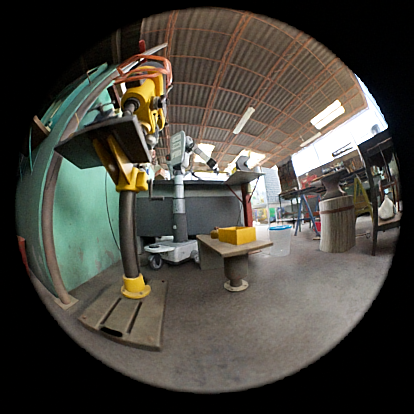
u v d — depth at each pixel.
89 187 0.594
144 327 0.197
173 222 1.200
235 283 0.567
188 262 1.112
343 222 0.549
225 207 1.629
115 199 1.032
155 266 0.857
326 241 0.695
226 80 2.488
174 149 1.374
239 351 0.134
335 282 0.259
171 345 0.163
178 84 2.593
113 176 0.415
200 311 0.382
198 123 4.688
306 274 0.491
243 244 0.595
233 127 4.833
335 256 0.503
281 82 2.073
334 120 2.519
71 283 0.225
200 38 0.892
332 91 1.178
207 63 1.841
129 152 0.391
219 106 3.727
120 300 0.308
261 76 2.090
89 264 0.473
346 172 0.556
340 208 0.580
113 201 0.987
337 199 0.616
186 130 5.152
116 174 0.442
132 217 0.501
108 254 0.770
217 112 4.050
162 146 6.294
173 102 3.372
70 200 0.388
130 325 0.188
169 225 1.423
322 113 2.577
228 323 0.290
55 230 0.233
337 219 0.605
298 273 0.545
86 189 0.558
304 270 0.550
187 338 0.210
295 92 2.255
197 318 0.332
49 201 0.175
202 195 1.586
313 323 0.124
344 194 0.600
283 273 0.618
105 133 0.248
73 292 0.193
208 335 0.229
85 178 0.537
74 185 0.423
